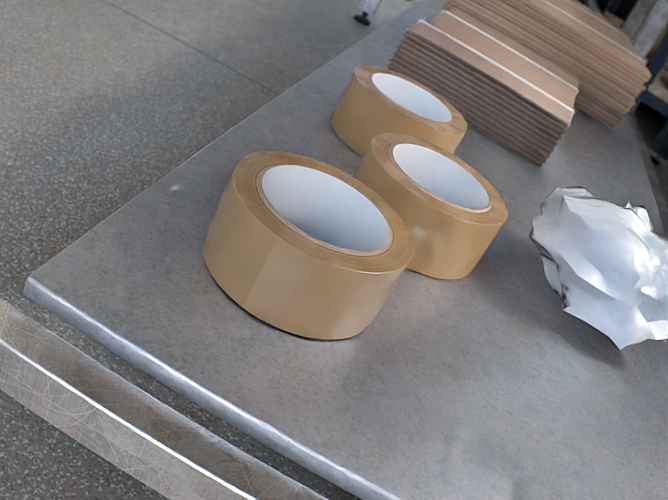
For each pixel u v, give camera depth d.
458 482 0.365
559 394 0.471
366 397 0.389
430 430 0.389
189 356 0.357
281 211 0.467
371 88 0.627
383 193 0.504
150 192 0.453
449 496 0.354
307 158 0.466
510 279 0.572
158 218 0.436
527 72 0.913
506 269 0.583
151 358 0.346
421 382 0.420
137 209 0.433
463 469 0.375
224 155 0.531
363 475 0.343
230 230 0.399
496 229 0.520
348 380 0.394
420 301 0.489
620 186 0.924
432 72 0.828
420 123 0.610
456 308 0.502
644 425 0.485
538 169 0.821
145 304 0.372
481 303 0.522
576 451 0.428
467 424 0.406
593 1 3.390
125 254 0.396
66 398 0.327
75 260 0.374
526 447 0.412
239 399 0.348
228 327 0.386
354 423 0.369
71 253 0.377
